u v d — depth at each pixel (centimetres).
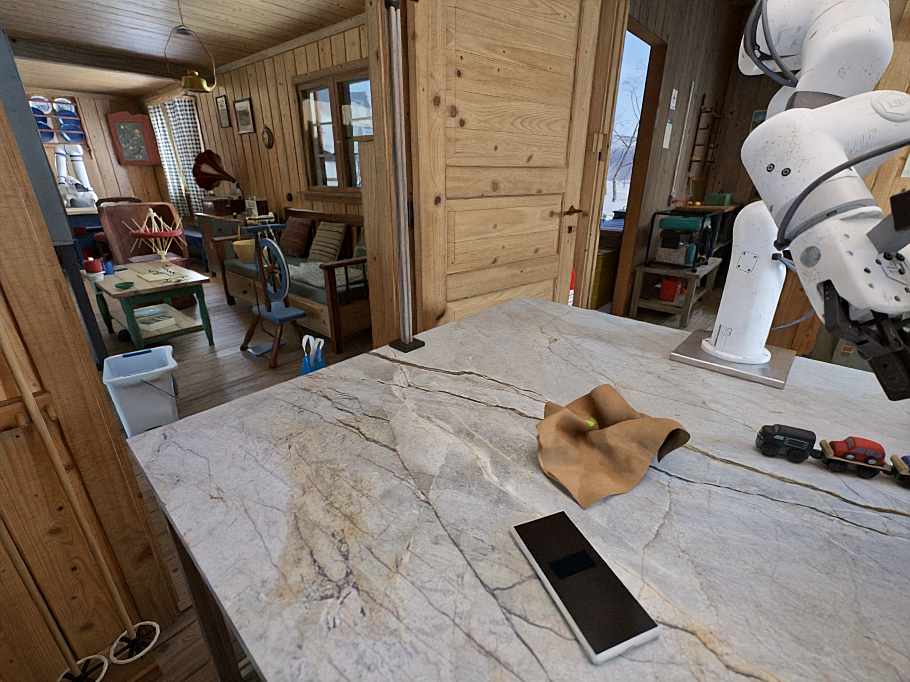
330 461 57.6
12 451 82.6
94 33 330.3
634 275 357.9
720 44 383.1
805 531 46.5
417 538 45.5
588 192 220.1
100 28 318.6
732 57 425.8
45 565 91.3
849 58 49.9
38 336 80.3
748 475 55.1
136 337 265.3
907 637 35.9
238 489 52.5
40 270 78.3
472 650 34.8
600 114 205.5
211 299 412.5
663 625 36.8
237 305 394.2
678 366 86.3
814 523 47.6
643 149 315.4
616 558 43.2
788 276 181.0
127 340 311.4
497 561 42.8
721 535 46.0
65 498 91.1
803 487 53.1
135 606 108.2
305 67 345.0
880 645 35.3
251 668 86.1
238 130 444.4
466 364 86.9
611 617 36.4
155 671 102.3
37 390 83.2
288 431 64.2
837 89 52.1
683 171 392.9
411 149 134.7
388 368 85.0
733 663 34.0
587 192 220.5
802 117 43.3
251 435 63.2
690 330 334.6
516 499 51.0
